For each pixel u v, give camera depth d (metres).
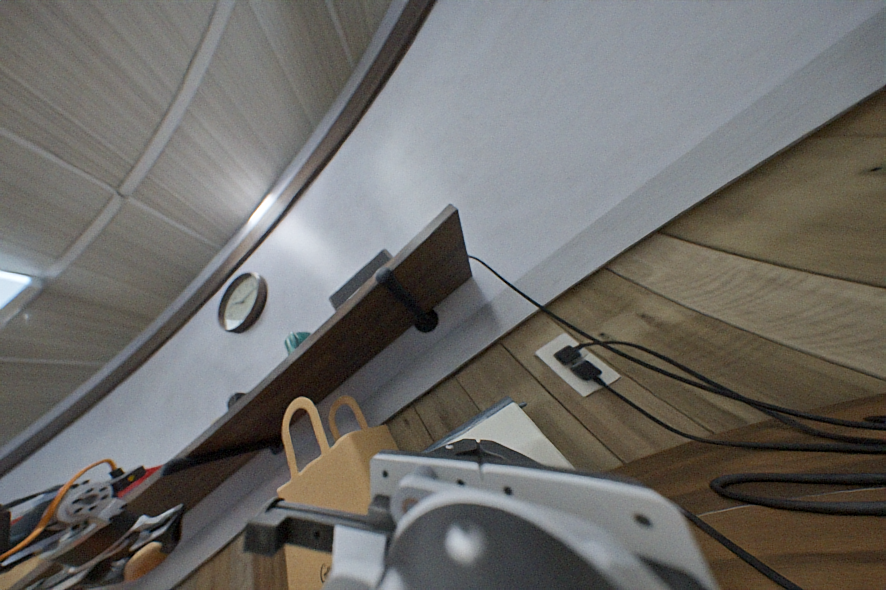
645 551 0.059
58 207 1.081
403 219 0.752
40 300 1.281
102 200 1.099
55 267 1.206
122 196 1.106
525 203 0.567
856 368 0.339
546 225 0.529
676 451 0.349
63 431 1.554
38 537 0.396
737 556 0.210
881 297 0.348
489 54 0.751
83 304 1.347
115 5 0.871
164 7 0.893
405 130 0.863
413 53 0.943
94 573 0.464
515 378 0.475
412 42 0.961
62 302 1.313
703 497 0.265
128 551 0.834
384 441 0.416
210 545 0.729
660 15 0.551
